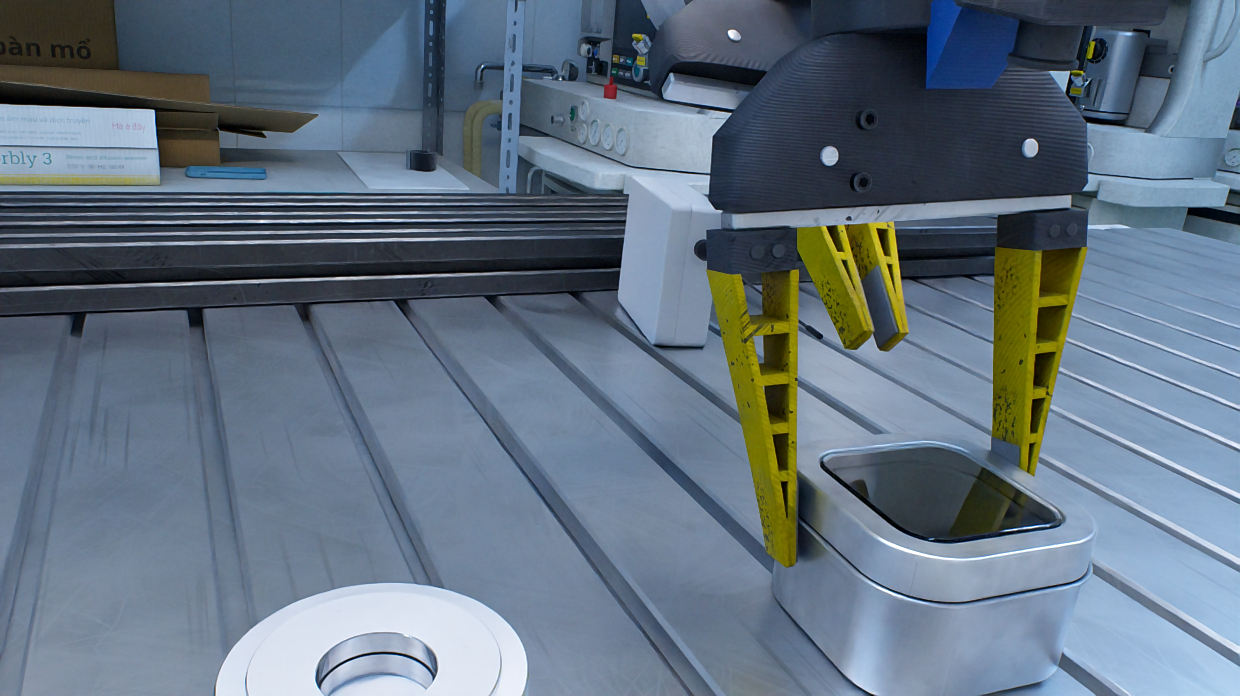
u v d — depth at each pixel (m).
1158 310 0.761
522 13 1.855
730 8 0.383
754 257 0.278
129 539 0.328
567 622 0.305
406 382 0.483
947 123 0.287
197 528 0.338
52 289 0.527
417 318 0.592
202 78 2.101
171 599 0.299
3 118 1.652
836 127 0.276
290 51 2.304
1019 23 0.240
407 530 0.369
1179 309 0.779
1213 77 2.391
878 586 0.271
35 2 1.941
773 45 0.380
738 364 0.293
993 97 0.291
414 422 0.439
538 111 2.247
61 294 0.530
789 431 0.294
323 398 0.456
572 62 2.442
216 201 0.655
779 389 0.297
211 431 0.439
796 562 0.306
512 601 0.313
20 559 0.327
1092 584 0.355
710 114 1.803
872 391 0.529
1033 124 0.297
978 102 0.289
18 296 0.521
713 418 0.474
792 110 0.271
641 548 0.352
